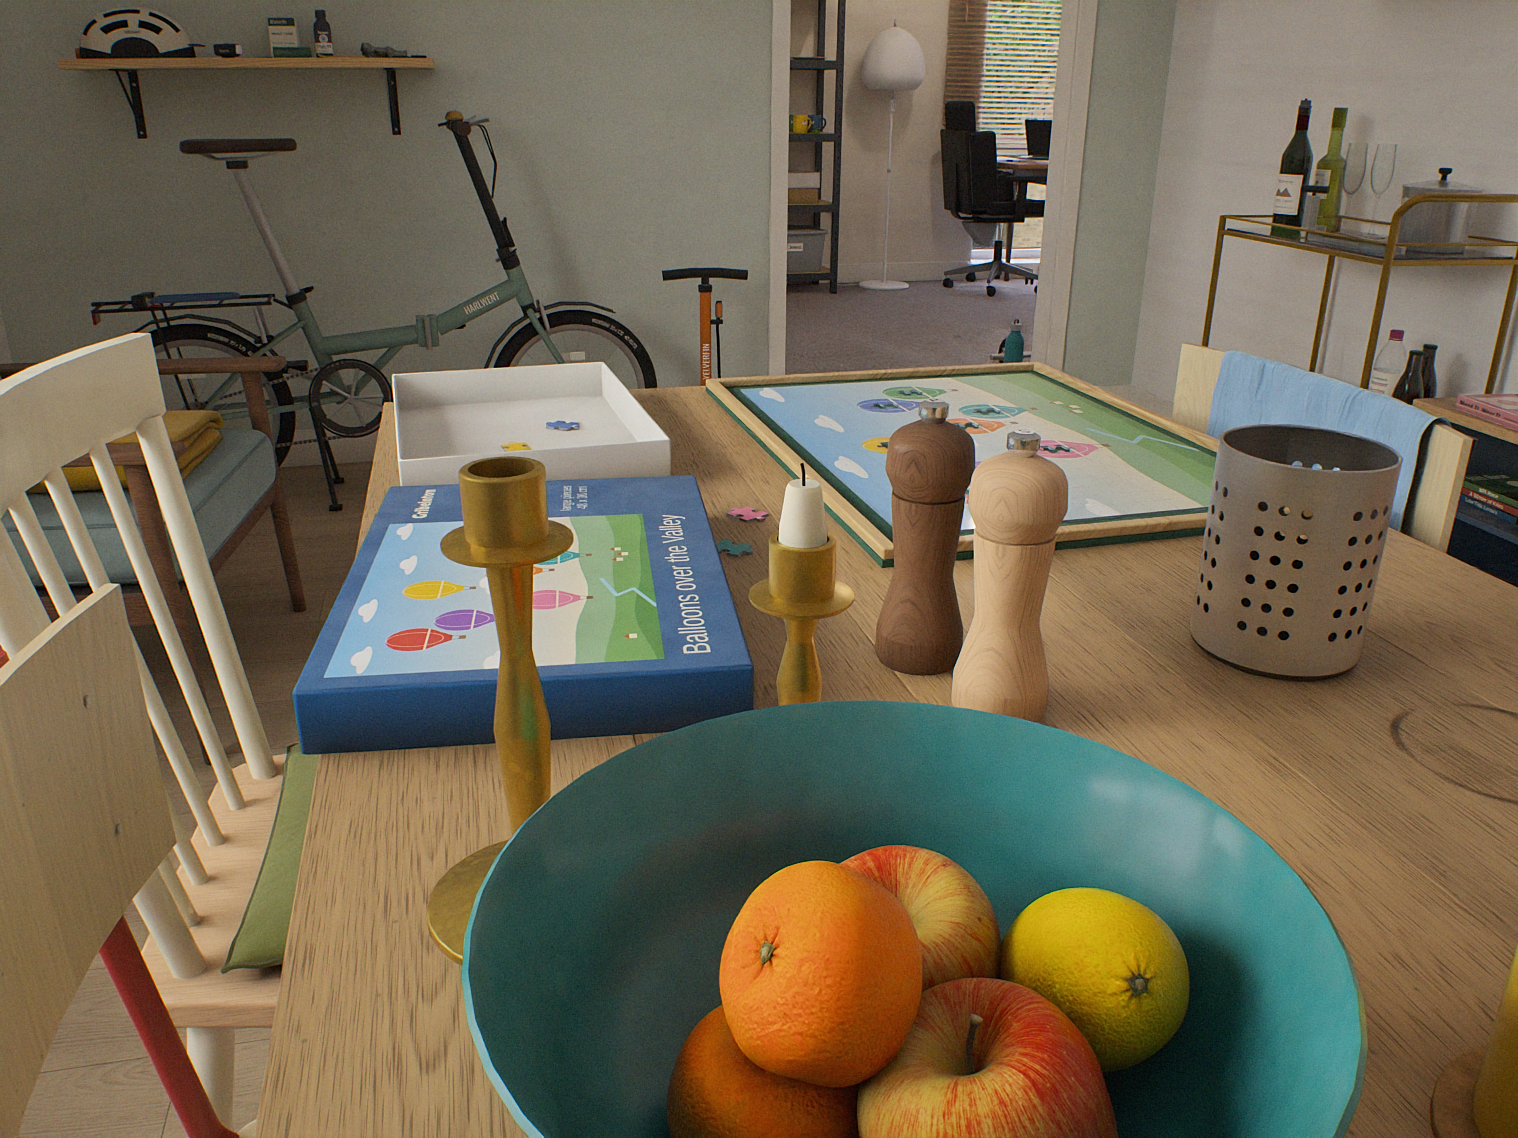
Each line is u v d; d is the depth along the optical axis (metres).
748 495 0.982
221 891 0.954
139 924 1.584
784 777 0.446
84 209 3.165
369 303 3.449
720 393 1.257
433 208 3.397
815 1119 0.325
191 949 0.855
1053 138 3.880
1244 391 1.219
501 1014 0.316
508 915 0.348
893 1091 0.308
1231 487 0.664
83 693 0.595
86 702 0.596
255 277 3.343
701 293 3.419
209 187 3.226
